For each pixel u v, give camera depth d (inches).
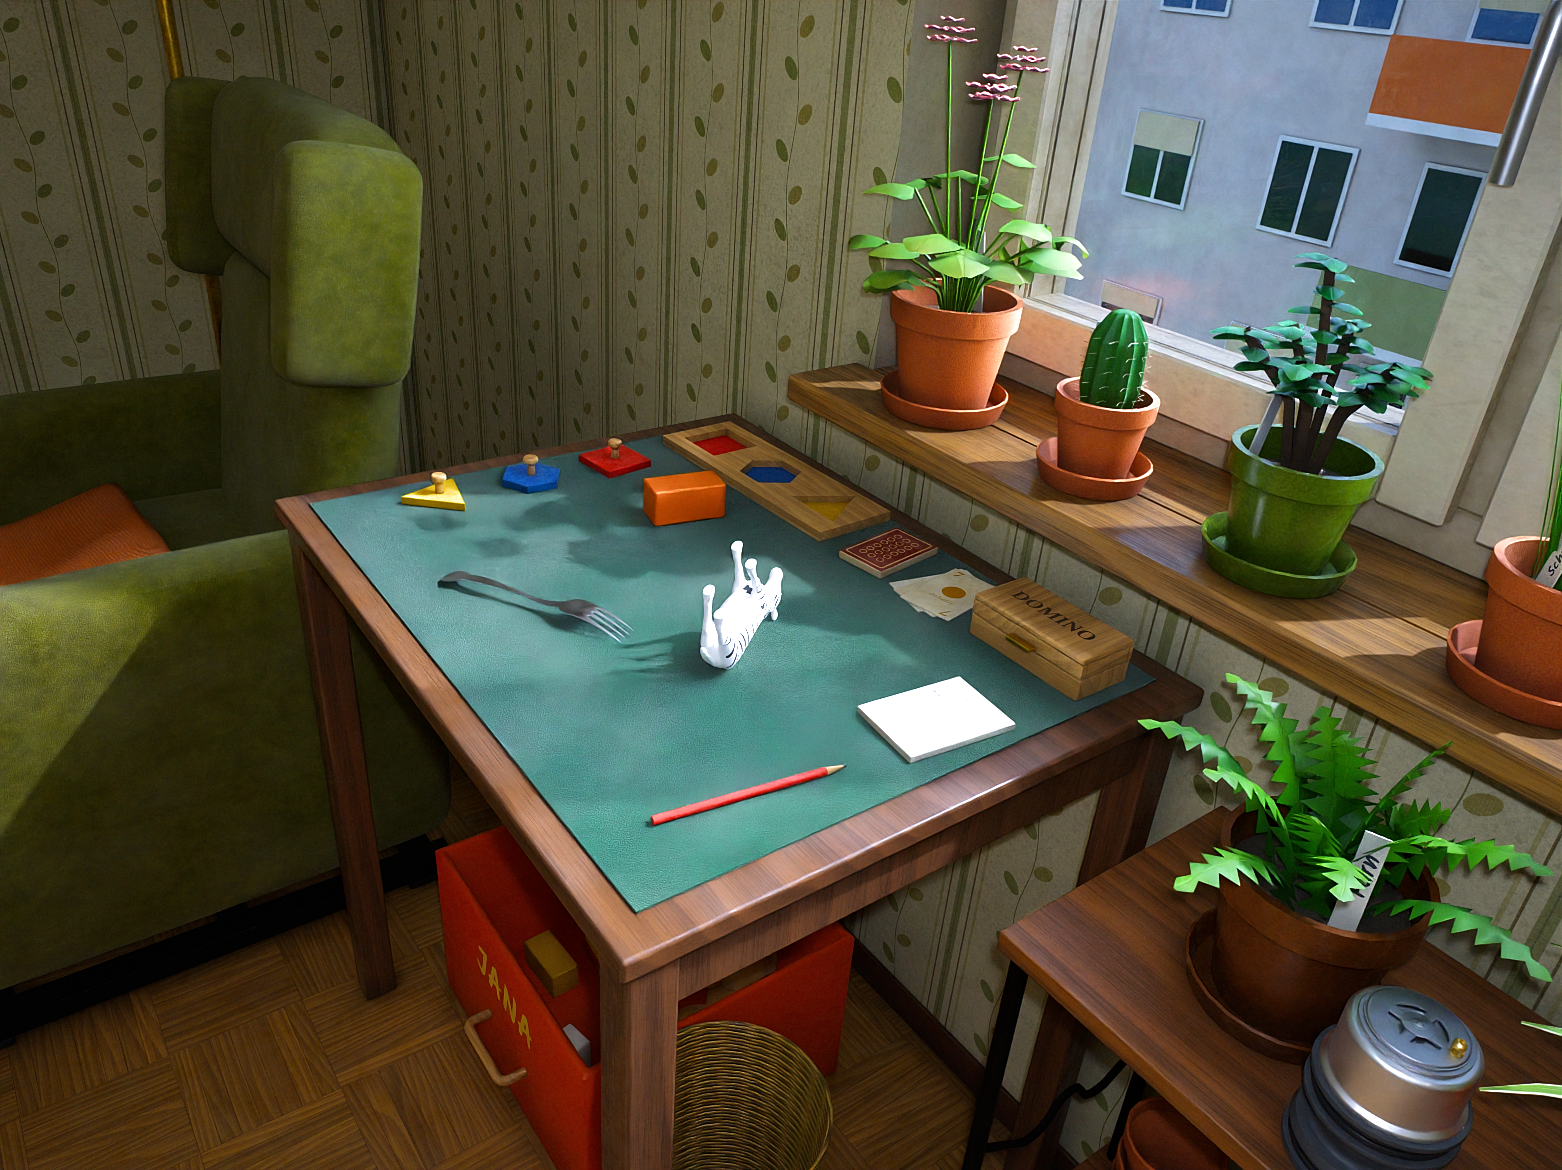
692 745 34.97
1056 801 38.43
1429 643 33.06
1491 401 34.69
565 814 31.87
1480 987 34.04
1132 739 39.76
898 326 45.01
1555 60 29.69
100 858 52.31
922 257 49.89
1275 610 34.14
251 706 53.47
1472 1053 26.07
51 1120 53.24
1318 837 29.34
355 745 52.92
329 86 87.99
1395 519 38.63
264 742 54.65
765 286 56.16
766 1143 49.94
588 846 30.83
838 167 49.79
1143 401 40.75
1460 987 33.98
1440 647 32.90
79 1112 53.68
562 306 74.60
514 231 77.76
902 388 46.13
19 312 82.49
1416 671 31.65
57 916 52.30
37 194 80.11
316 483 56.20
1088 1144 51.87
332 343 50.73
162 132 82.89
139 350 88.13
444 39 79.50
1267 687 38.62
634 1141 31.54
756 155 54.25
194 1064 56.30
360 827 55.08
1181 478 42.52
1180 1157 44.85
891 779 34.21
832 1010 55.60
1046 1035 48.39
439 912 65.96
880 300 49.65
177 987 60.18
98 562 56.08
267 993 60.25
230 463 67.07
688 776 33.67
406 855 67.44
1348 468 35.60
